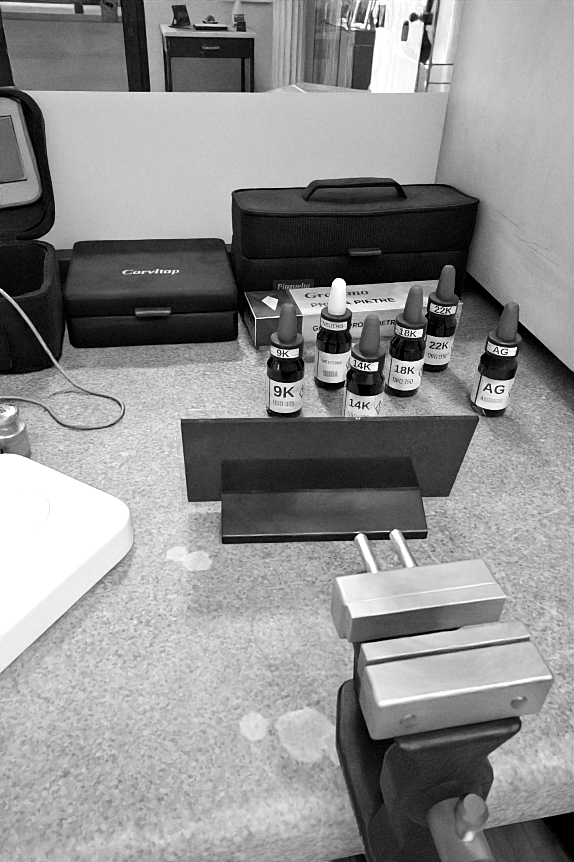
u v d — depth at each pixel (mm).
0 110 569
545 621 345
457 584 227
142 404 492
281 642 329
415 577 229
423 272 616
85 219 651
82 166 625
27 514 366
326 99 633
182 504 407
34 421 471
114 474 427
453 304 512
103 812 264
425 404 505
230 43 4166
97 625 334
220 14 4436
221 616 341
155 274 566
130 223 661
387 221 582
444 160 669
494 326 614
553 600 357
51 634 329
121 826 260
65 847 254
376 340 437
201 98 612
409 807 218
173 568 365
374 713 194
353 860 315
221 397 503
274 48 4362
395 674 198
